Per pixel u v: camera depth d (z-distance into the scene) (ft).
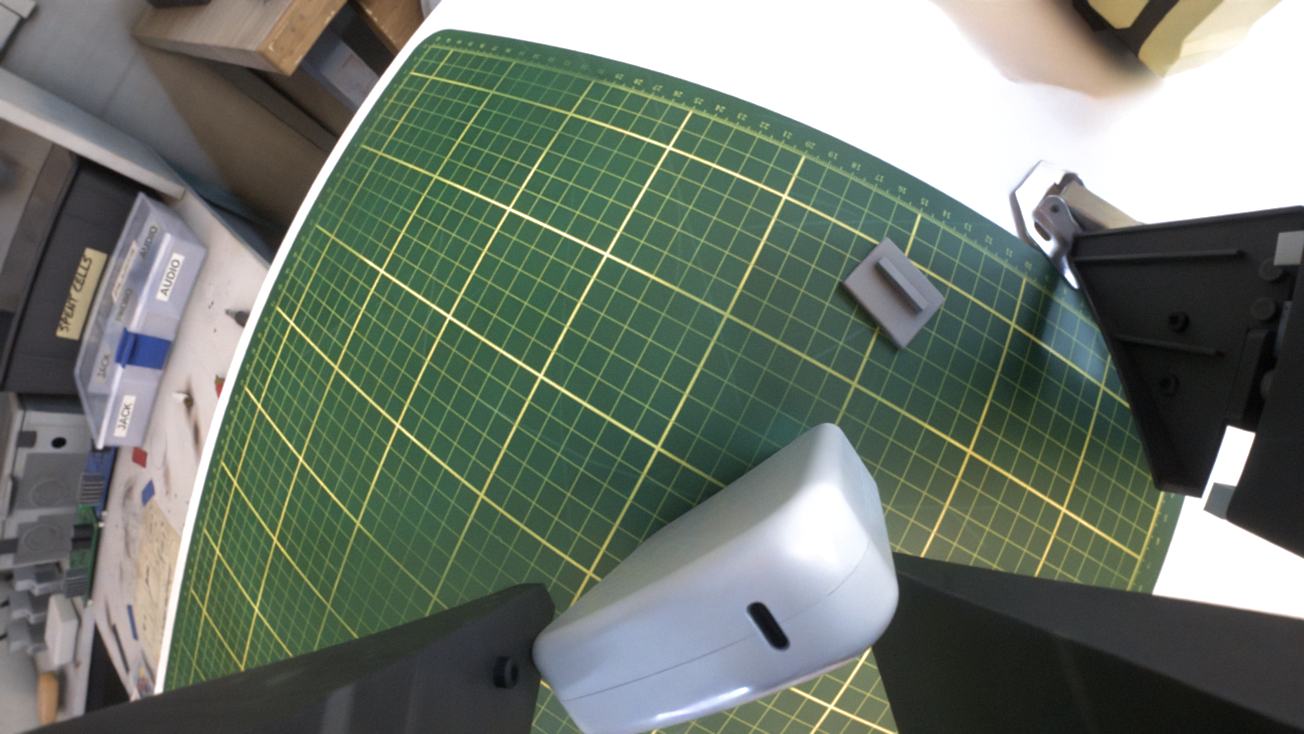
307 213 0.664
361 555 0.526
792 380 0.466
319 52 0.965
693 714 0.198
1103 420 0.384
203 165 1.957
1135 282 0.302
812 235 0.486
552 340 0.521
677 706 0.201
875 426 0.442
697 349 0.490
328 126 2.709
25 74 0.921
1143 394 0.273
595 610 0.241
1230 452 0.334
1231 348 0.195
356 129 0.675
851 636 0.166
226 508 0.595
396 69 0.685
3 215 1.033
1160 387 0.257
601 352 0.508
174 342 1.083
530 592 0.287
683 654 0.198
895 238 0.468
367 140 0.650
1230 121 0.386
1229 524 0.320
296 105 2.379
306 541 0.548
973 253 0.448
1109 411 0.383
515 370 0.524
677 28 0.580
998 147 0.467
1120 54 0.443
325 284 0.612
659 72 0.560
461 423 0.526
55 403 1.025
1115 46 0.447
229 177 2.165
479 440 0.519
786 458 0.322
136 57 1.319
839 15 0.539
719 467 0.466
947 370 0.435
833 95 0.519
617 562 0.468
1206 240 0.220
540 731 0.447
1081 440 0.387
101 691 1.168
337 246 0.620
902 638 0.205
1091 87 0.448
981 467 0.411
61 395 1.078
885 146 0.496
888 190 0.478
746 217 0.504
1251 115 0.377
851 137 0.505
